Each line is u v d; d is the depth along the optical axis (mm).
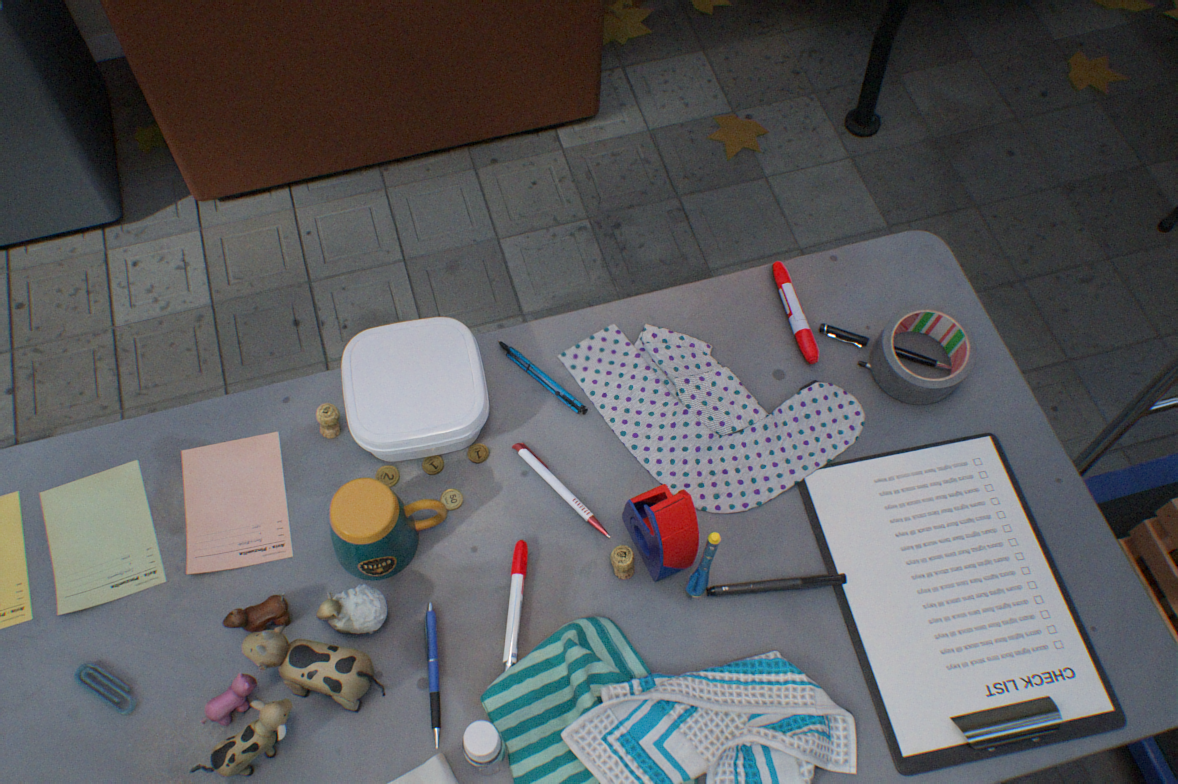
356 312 2083
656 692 947
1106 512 1684
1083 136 2276
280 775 960
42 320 2082
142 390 2005
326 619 982
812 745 934
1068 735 966
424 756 966
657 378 1146
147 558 1059
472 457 1106
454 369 1079
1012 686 986
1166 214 2175
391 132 2150
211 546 1063
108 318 2083
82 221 2130
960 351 1117
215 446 1117
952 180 2223
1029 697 981
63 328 2073
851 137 2282
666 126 2308
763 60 2393
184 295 2108
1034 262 2121
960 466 1093
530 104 2190
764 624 1021
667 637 1016
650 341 1162
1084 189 2208
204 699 993
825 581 1026
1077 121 2298
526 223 2182
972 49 2405
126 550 1063
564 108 2228
